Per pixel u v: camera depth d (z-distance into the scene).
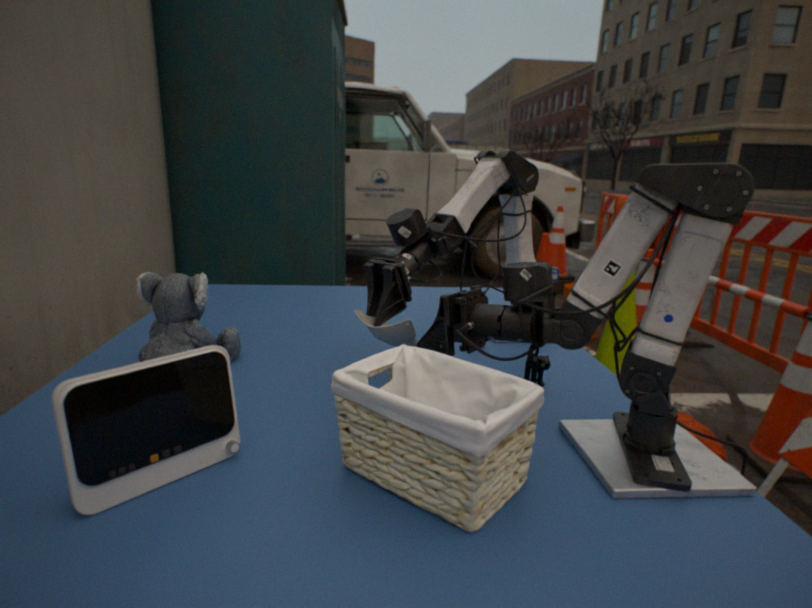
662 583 0.544
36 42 1.671
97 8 2.029
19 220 1.597
